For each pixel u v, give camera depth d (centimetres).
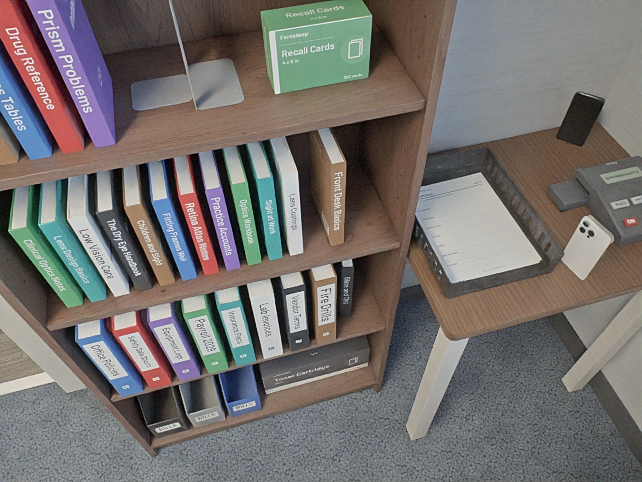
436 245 114.4
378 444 162.9
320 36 76.6
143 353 114.0
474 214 120.1
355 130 119.1
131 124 77.8
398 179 102.1
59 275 92.5
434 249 113.7
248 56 88.7
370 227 112.1
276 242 102.8
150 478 157.1
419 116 85.0
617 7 116.5
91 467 159.2
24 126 68.9
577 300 106.6
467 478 156.6
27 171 71.7
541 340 184.7
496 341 184.6
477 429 165.6
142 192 89.0
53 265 90.2
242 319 114.8
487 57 116.8
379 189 116.1
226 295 110.4
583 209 122.0
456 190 124.8
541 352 181.9
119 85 83.8
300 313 119.9
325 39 77.2
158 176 89.4
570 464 158.9
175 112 79.5
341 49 79.3
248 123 77.8
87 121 70.9
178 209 98.3
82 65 65.1
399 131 95.5
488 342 184.4
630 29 122.6
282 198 96.9
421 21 76.4
